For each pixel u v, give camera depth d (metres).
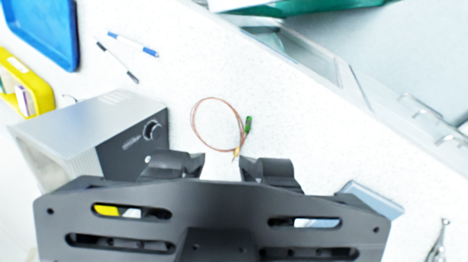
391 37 0.869
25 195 0.521
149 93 0.385
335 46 0.979
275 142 0.321
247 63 0.282
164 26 0.307
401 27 0.838
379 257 0.084
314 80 0.259
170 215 0.104
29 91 0.513
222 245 0.068
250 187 0.075
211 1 0.399
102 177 0.096
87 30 0.378
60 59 0.437
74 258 0.077
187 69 0.326
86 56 0.413
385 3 0.712
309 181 0.328
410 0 0.786
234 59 0.287
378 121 0.248
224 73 0.303
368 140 0.261
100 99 0.353
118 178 0.309
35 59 0.505
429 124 0.621
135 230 0.076
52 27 0.415
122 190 0.073
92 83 0.446
